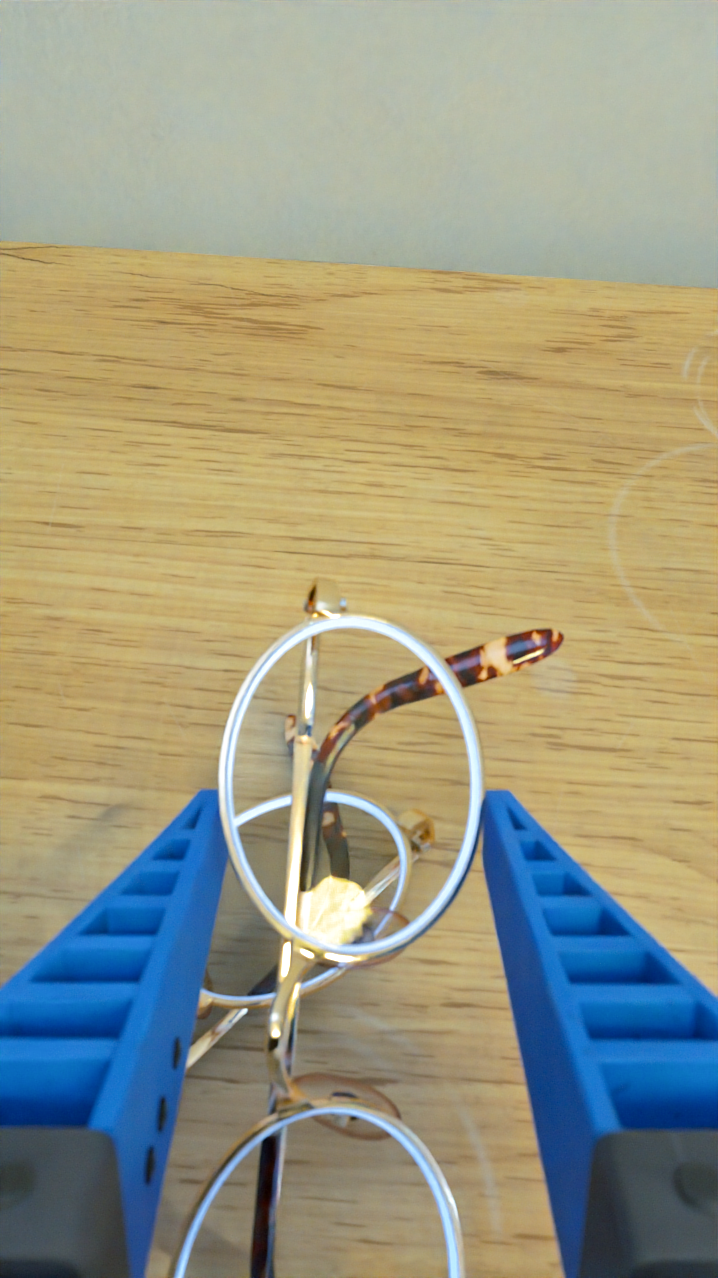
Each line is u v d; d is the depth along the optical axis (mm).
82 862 207
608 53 273
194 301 305
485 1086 185
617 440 277
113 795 215
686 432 279
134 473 266
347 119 295
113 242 339
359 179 312
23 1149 83
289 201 320
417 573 250
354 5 268
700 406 285
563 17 266
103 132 305
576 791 218
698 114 286
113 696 229
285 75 285
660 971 109
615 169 302
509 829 142
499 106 288
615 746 225
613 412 283
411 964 197
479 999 194
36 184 322
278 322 300
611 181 306
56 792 215
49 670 232
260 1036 189
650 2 261
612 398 286
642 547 256
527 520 260
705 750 225
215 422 277
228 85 289
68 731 224
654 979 110
